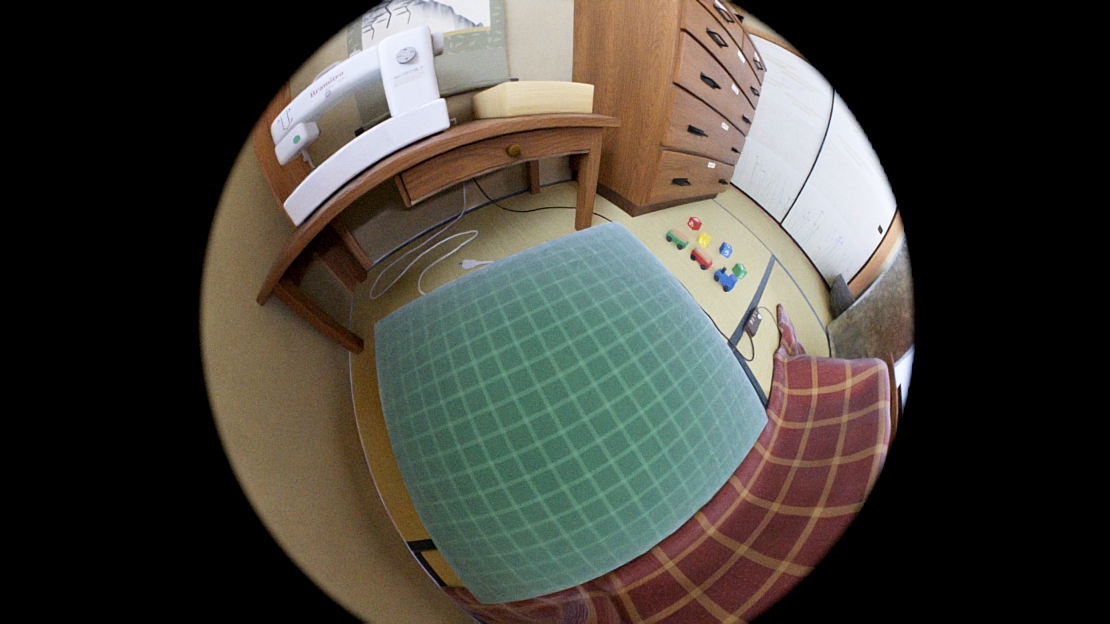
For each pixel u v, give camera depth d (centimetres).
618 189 58.3
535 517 14.7
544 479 17.3
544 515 14.9
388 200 42.5
